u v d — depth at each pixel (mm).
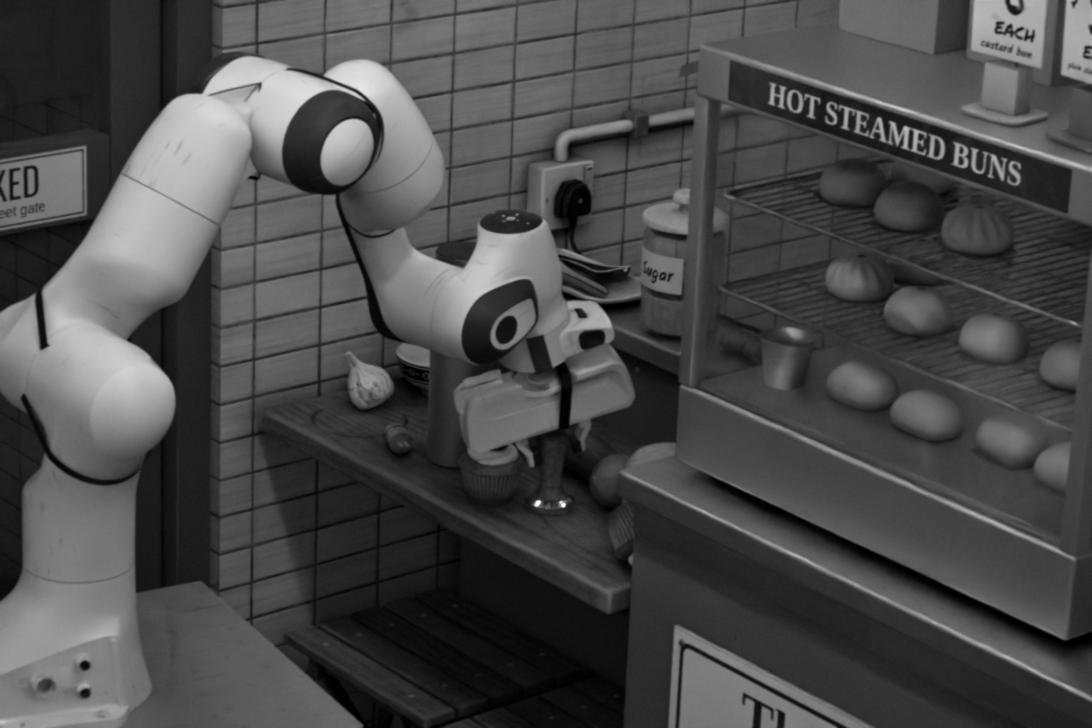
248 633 3268
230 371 3825
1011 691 2962
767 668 3238
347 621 3997
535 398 3500
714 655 3292
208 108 2984
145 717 3073
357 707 4127
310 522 3980
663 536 3328
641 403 3787
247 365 3839
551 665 3898
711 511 3233
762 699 3244
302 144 2995
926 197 3113
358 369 3858
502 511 3575
